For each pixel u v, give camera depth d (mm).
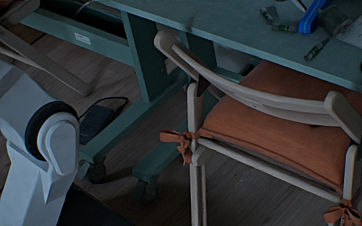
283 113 1702
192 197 2079
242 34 1799
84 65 3117
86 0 3272
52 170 1918
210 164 2601
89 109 2910
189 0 1937
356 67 1649
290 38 1759
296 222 2361
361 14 1782
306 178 1848
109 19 2943
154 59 2619
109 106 2906
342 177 1751
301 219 2366
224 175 2554
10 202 1998
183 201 2501
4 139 2868
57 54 3204
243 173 2547
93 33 2780
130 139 2755
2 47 3312
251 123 1880
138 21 2507
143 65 2589
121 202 2542
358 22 1759
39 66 2759
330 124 1676
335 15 1729
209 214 2443
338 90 1894
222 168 2579
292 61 1699
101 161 2579
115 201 2549
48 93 1882
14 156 2003
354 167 1695
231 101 1937
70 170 1945
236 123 1901
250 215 2412
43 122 1863
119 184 2603
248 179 2524
